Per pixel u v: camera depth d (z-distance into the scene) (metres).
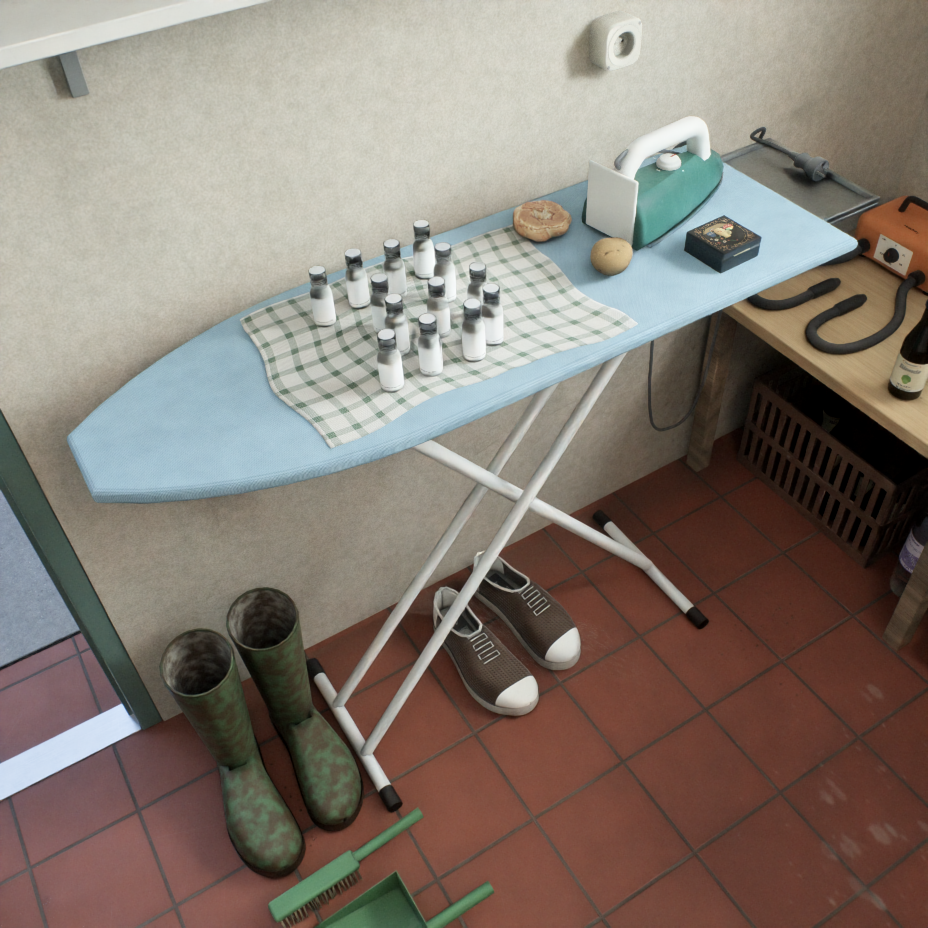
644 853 1.648
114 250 1.232
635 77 1.522
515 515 1.585
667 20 1.487
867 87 1.847
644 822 1.686
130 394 1.209
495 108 1.415
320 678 1.890
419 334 1.270
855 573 2.050
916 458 2.006
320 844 1.682
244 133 1.230
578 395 1.947
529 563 2.106
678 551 2.113
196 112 1.180
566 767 1.766
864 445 2.311
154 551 1.584
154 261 1.271
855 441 2.322
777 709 1.831
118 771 1.796
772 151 1.604
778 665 1.899
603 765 1.765
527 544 2.145
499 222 1.458
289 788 1.759
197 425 1.163
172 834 1.706
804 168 1.529
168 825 1.718
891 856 1.625
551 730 1.820
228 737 1.604
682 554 2.106
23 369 1.263
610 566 2.091
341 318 1.302
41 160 1.116
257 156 1.259
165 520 1.556
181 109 1.168
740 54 1.614
